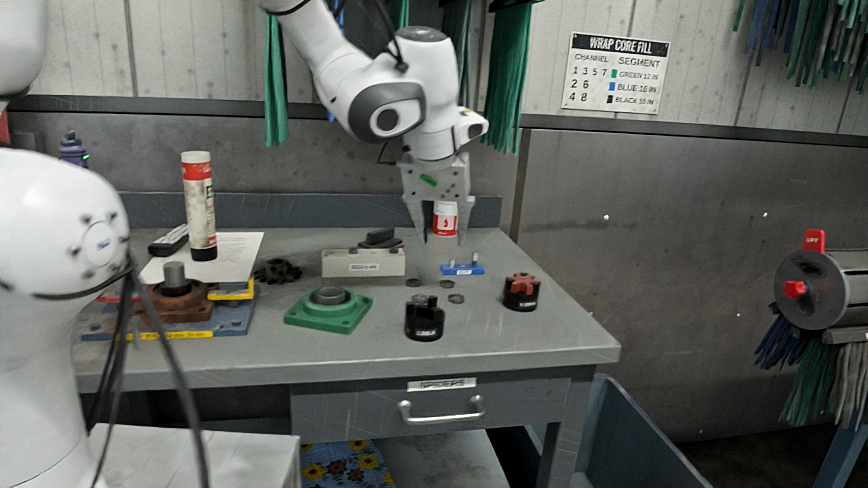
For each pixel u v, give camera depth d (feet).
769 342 3.656
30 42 1.059
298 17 2.069
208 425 4.577
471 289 3.250
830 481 3.939
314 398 2.475
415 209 2.858
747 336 5.835
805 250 3.184
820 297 3.080
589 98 4.424
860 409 3.165
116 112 3.740
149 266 3.253
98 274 1.041
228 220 4.067
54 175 0.968
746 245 5.363
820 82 4.856
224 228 4.075
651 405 5.897
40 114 3.627
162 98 3.759
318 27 2.151
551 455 3.017
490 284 3.344
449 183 2.622
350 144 4.167
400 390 2.559
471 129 2.493
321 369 2.367
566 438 2.948
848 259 3.054
